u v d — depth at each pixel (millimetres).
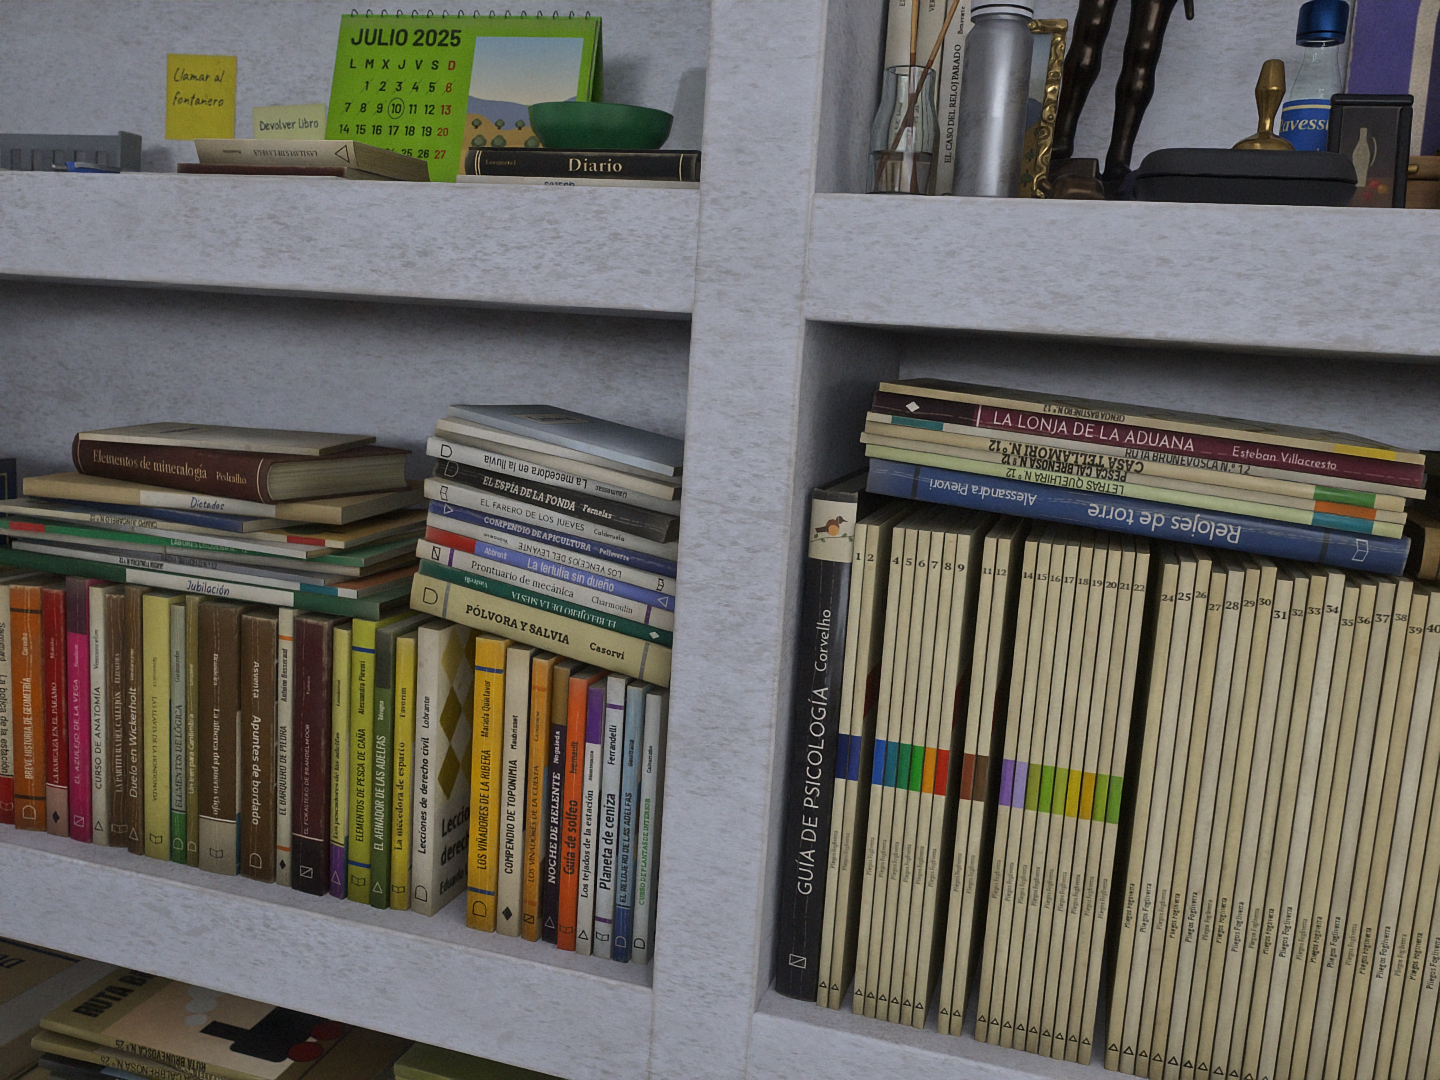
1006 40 641
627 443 785
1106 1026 726
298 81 1104
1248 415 906
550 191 706
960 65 762
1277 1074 669
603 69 1018
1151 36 760
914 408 686
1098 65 779
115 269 802
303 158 783
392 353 1110
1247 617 644
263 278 770
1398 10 829
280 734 842
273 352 1147
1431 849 632
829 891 734
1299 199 617
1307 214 592
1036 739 685
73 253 810
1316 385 890
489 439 763
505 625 784
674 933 742
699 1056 748
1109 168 783
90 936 882
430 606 800
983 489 685
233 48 1119
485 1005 789
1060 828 688
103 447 902
